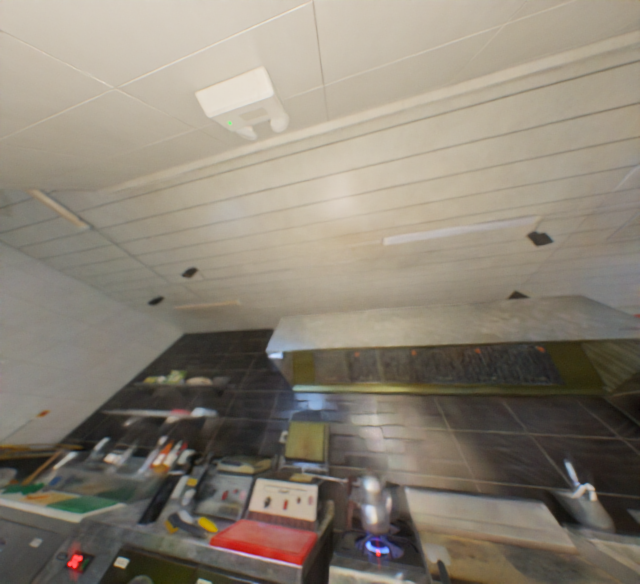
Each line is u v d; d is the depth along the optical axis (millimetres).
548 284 1807
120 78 400
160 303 2466
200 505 983
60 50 322
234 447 1471
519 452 1152
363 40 429
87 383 2040
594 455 1084
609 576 630
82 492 1122
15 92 383
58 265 1934
